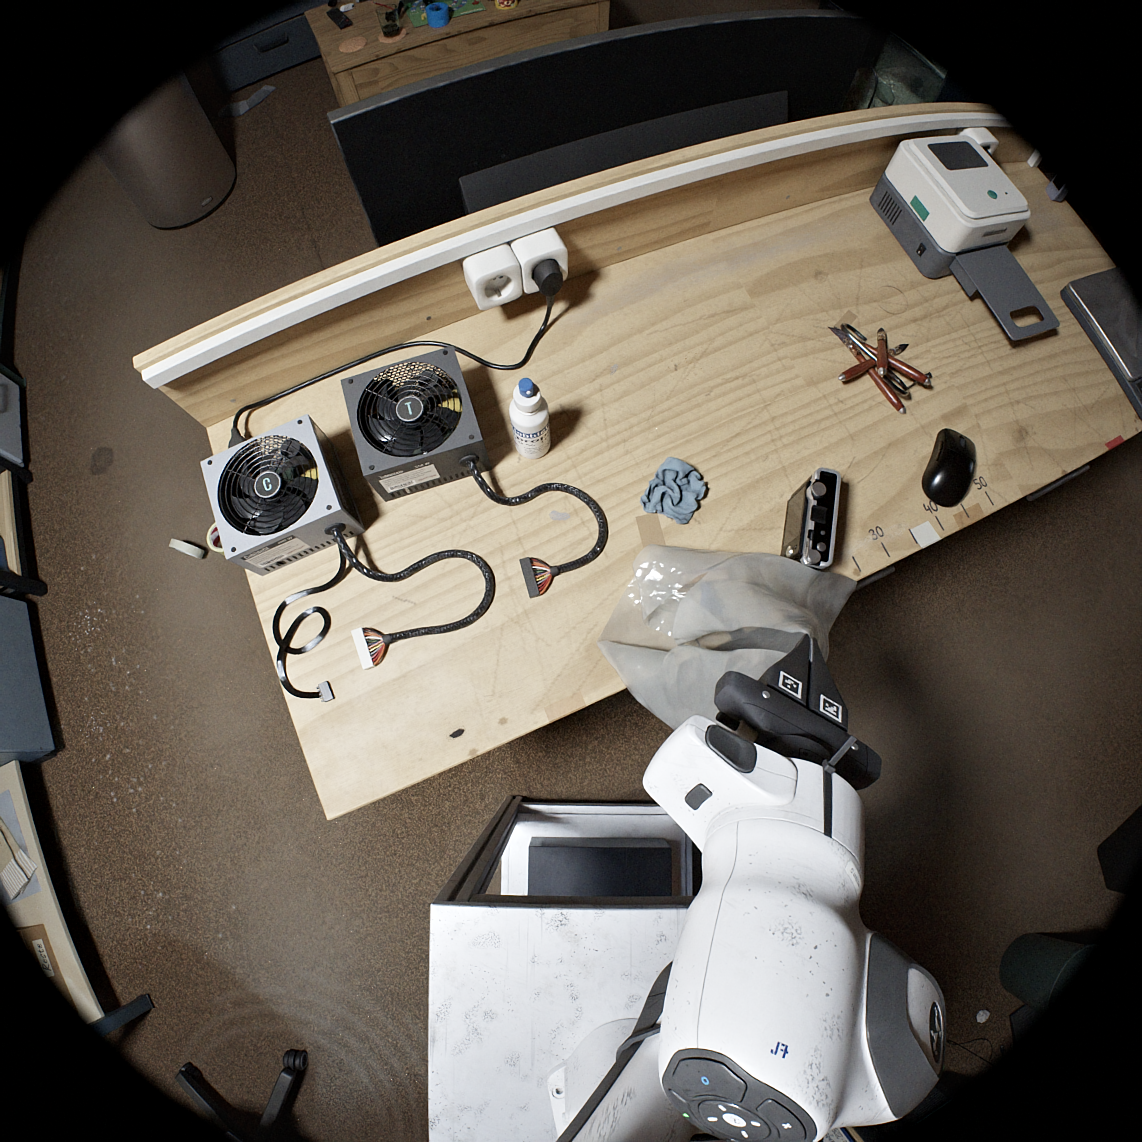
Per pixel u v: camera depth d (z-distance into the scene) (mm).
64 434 1720
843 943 231
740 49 733
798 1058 191
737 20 680
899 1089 217
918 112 714
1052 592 1570
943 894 1389
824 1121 183
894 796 1450
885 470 748
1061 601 1563
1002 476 746
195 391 699
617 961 596
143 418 1724
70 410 1740
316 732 678
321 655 699
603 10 1653
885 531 728
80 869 1413
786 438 759
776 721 366
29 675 1428
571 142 804
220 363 677
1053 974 1110
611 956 598
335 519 668
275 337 681
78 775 1473
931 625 1552
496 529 733
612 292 813
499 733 676
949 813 1436
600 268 823
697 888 1408
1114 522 1619
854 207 854
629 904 631
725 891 258
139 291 1845
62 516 1653
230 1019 1330
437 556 715
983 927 1364
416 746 673
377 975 1363
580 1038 577
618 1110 248
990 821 1428
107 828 1441
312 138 1997
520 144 774
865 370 758
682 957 247
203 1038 1314
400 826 1448
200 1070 1290
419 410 678
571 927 605
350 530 711
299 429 674
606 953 598
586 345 793
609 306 807
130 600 1588
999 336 799
